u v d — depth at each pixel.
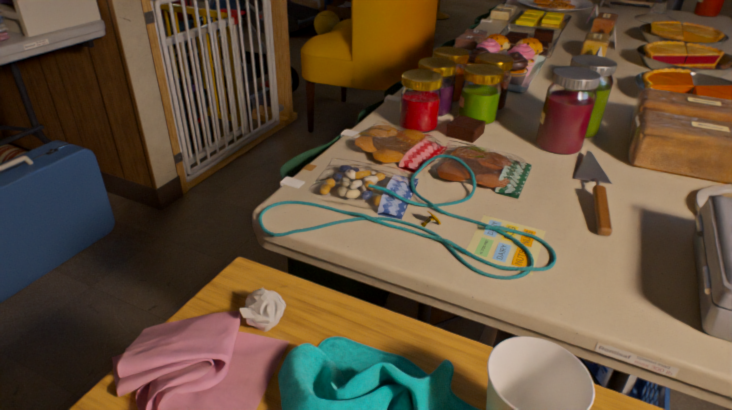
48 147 1.701
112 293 1.618
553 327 0.539
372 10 2.157
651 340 0.513
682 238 0.661
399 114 0.998
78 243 1.774
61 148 1.696
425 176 0.791
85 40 1.568
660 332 0.523
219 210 2.028
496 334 1.491
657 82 1.071
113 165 2.024
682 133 0.772
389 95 1.078
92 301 1.587
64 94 1.939
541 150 0.872
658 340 0.514
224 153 2.364
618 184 0.777
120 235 1.879
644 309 0.551
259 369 0.499
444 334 0.543
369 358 0.512
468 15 4.998
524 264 0.611
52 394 1.302
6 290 1.578
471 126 0.893
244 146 2.501
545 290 0.574
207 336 0.508
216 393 0.470
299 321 0.557
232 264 0.637
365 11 2.164
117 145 1.946
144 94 1.798
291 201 0.717
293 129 2.688
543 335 0.554
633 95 1.103
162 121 1.908
